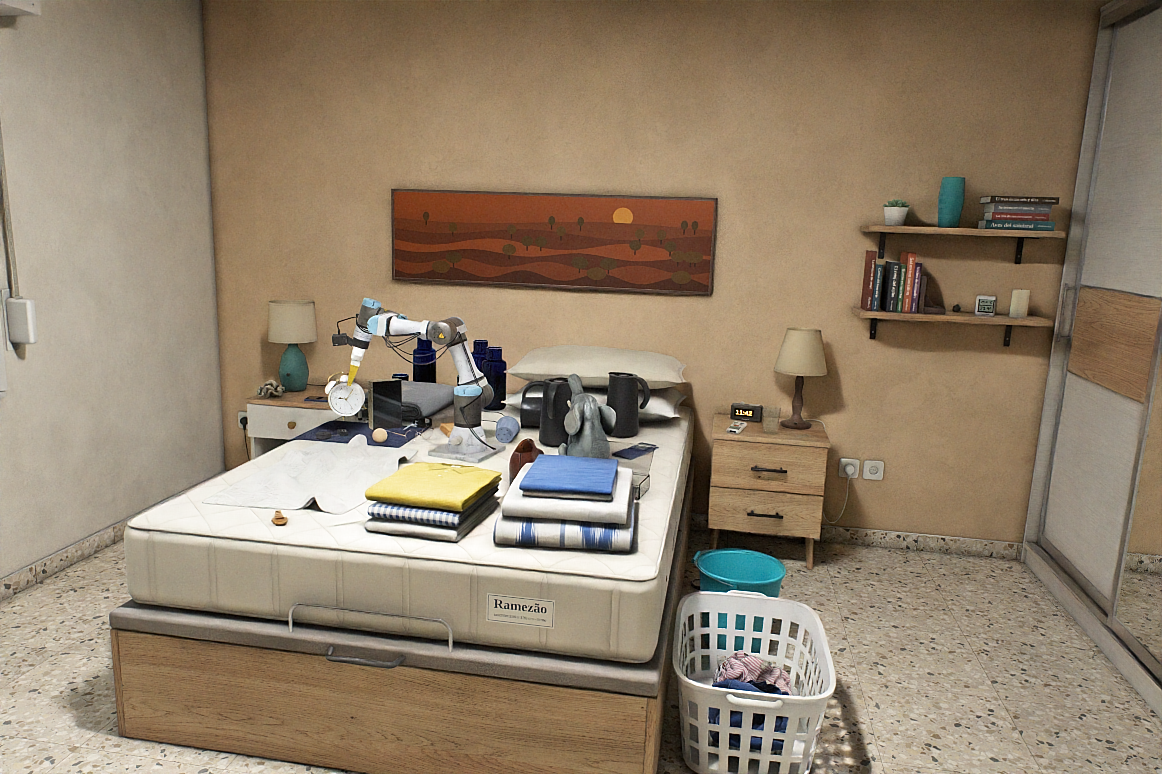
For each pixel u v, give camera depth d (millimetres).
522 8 3537
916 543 3657
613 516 1983
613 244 3628
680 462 2830
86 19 3123
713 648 2555
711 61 3446
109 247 3318
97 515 3354
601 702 1928
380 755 2060
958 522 3621
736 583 2622
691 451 3596
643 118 3535
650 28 3463
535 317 3778
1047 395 3428
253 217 3924
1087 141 3230
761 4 3373
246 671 2082
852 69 3359
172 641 2104
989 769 2182
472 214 3712
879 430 3606
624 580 1903
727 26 3410
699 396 3715
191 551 2080
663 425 3297
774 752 2146
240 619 2105
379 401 3046
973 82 3292
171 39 3593
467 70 3625
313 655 2040
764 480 3335
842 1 3319
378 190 3795
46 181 2993
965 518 3612
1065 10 3192
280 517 2128
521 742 1984
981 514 3597
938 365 3514
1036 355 3440
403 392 3321
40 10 2917
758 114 3453
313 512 2211
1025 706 2480
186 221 3775
